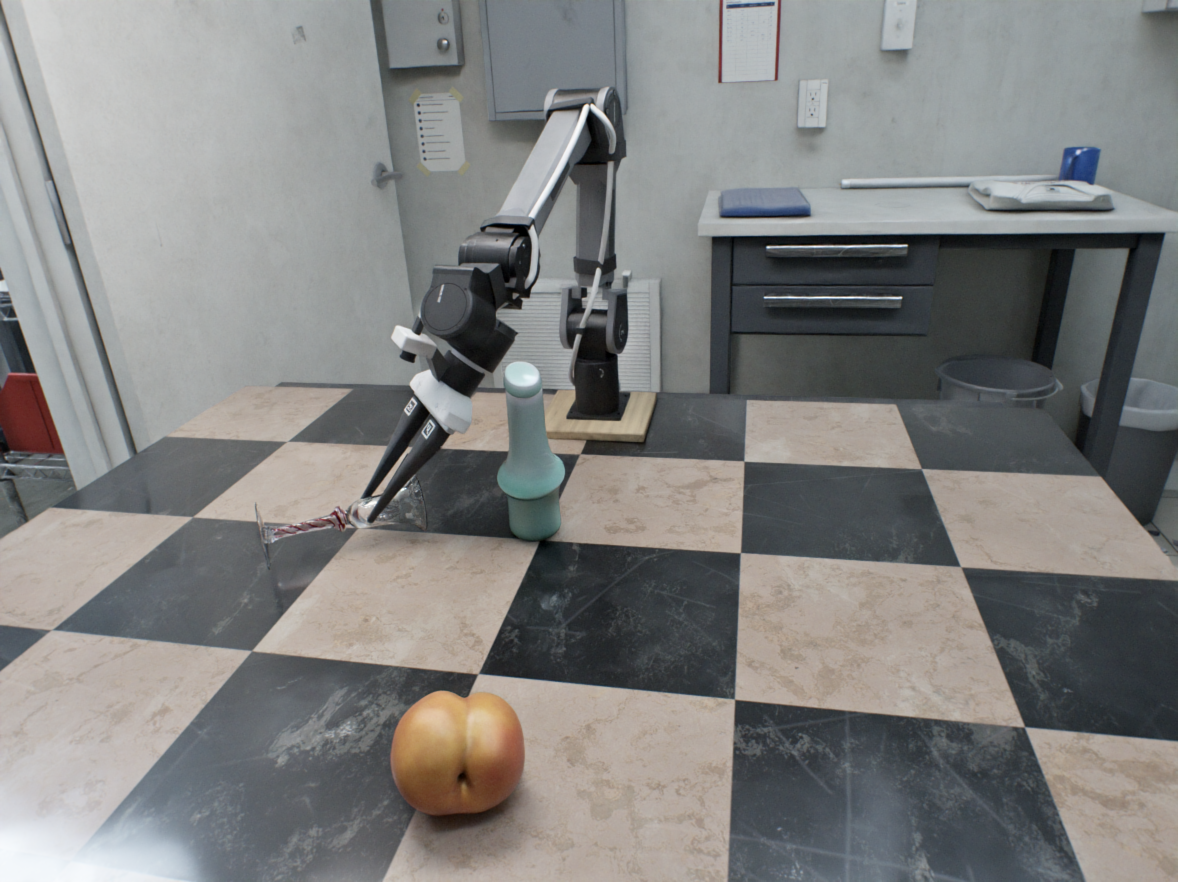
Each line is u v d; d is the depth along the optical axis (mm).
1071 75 2004
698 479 992
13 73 1222
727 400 1224
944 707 625
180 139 1461
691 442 1092
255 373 1702
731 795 558
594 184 1050
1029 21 1973
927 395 2407
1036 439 1051
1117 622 707
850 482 967
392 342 2199
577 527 900
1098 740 587
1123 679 643
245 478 1053
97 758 615
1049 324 2186
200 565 863
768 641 707
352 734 627
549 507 863
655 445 1088
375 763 599
